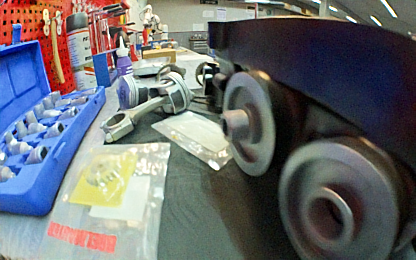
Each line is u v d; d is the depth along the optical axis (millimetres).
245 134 101
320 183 57
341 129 53
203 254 100
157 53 726
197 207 135
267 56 83
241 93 114
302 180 68
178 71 363
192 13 5264
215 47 131
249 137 101
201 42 5392
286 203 73
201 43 5435
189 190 151
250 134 99
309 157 56
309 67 58
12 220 77
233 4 5410
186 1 4949
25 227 80
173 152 198
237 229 116
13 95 163
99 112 301
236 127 97
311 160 62
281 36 69
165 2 4767
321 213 59
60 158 138
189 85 430
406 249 54
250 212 129
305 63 60
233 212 130
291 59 67
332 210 60
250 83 89
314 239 53
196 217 127
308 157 56
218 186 155
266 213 127
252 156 114
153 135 228
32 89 229
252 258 95
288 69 70
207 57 915
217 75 170
